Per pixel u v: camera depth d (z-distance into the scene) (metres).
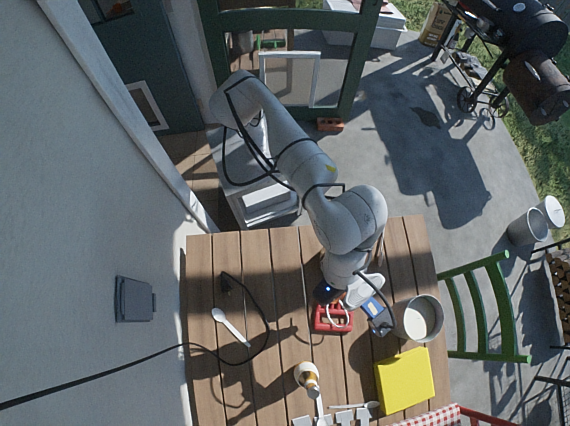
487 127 1.981
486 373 1.213
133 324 0.441
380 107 1.965
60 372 0.221
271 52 1.282
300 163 0.344
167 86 1.367
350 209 0.307
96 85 0.337
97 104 0.364
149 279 0.543
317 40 2.321
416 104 2.010
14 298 0.179
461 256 1.516
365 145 1.809
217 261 0.744
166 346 0.571
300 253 0.788
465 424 1.092
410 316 0.610
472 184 1.727
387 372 0.592
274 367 0.638
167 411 0.478
